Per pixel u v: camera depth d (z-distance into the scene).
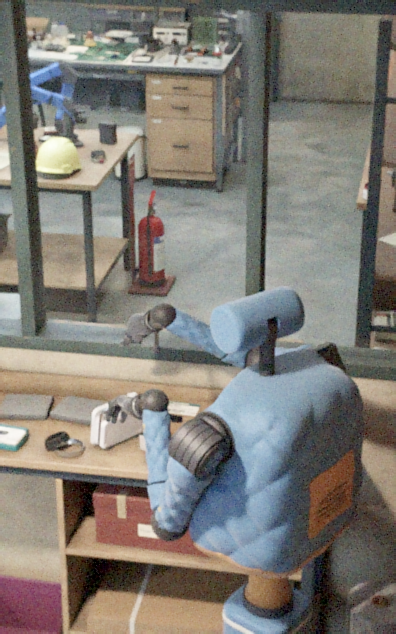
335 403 2.774
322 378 2.807
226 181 8.483
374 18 10.030
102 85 8.823
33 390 3.811
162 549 3.574
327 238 7.497
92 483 3.843
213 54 7.929
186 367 3.697
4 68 3.395
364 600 3.685
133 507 3.530
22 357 3.789
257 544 2.751
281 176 8.583
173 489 2.749
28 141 3.530
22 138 3.476
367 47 10.136
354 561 3.881
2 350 3.791
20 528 4.069
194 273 6.994
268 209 7.969
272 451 2.650
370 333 4.035
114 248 6.784
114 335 3.751
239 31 8.459
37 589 4.049
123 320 6.416
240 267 7.076
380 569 3.875
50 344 3.741
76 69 8.097
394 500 3.759
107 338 3.732
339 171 8.682
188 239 7.480
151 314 3.282
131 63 8.004
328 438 2.755
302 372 2.826
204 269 7.048
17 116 3.448
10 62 3.385
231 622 3.056
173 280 6.857
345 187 8.367
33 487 3.990
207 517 2.815
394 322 4.423
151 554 3.563
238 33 8.545
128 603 3.741
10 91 3.420
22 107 3.457
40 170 6.004
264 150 3.384
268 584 3.005
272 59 10.235
